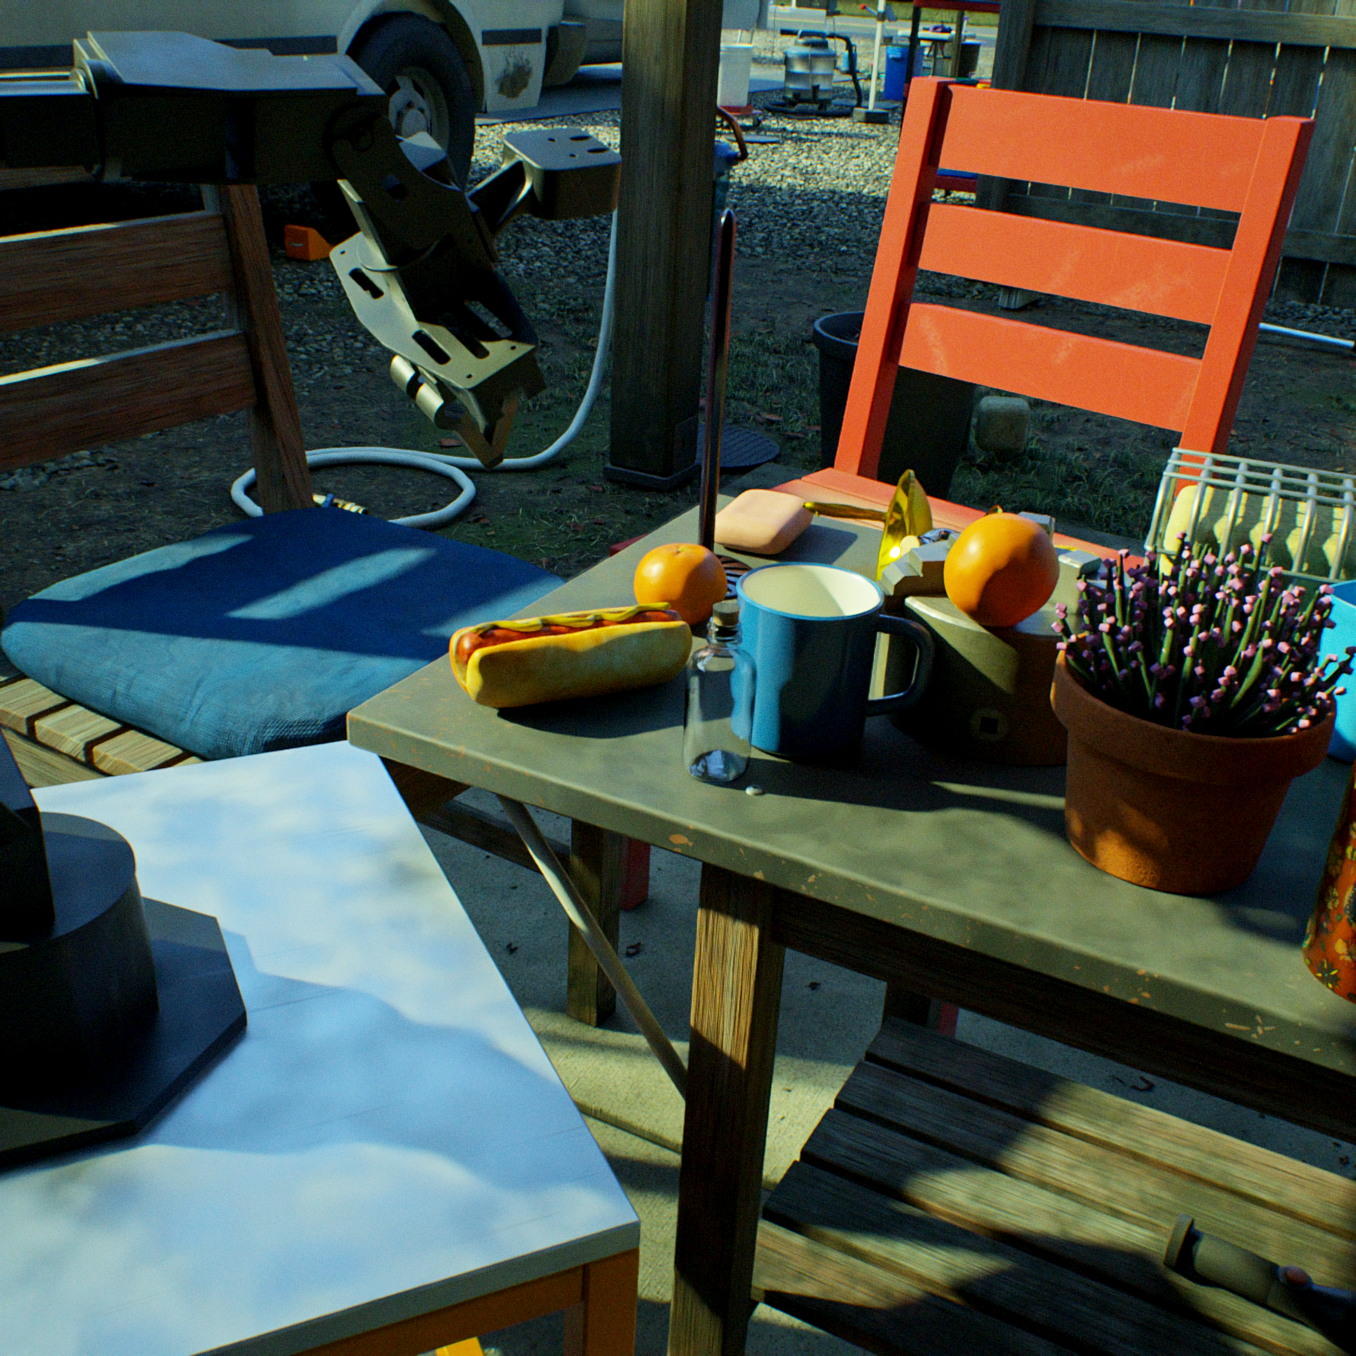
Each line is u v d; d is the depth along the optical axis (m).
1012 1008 0.819
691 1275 1.000
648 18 2.765
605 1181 0.674
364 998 0.779
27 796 0.669
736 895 0.865
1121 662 0.794
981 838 0.825
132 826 0.913
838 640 0.857
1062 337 1.675
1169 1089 1.532
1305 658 0.769
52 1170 0.662
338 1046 0.745
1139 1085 1.535
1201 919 0.766
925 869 0.794
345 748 1.013
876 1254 1.086
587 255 5.393
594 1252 0.649
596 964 1.535
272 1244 0.632
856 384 1.829
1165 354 1.619
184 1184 0.659
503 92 5.637
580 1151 0.689
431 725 0.908
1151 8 4.818
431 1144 0.688
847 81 13.072
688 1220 0.982
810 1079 1.517
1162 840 0.770
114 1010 0.716
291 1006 0.770
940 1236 1.104
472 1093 0.720
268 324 1.502
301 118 0.628
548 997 1.611
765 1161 1.411
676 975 1.657
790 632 0.855
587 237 5.680
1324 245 4.833
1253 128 1.521
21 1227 0.633
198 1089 0.712
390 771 1.143
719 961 0.889
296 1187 0.661
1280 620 0.774
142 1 4.070
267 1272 0.618
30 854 0.671
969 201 7.065
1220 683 0.727
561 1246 0.640
